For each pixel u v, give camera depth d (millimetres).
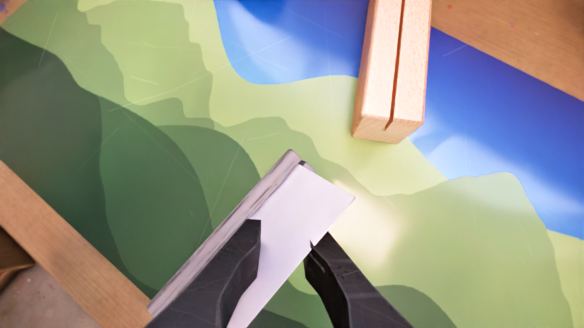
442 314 170
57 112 226
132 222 198
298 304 176
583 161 188
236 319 118
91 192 206
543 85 204
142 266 189
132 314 183
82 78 233
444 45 218
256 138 208
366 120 165
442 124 201
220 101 219
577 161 188
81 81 232
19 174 213
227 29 236
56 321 1029
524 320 166
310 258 120
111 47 239
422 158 196
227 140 209
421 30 172
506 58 213
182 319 79
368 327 83
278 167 169
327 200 132
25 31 251
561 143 192
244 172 202
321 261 112
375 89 164
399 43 176
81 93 229
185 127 215
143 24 244
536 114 199
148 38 239
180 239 192
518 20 221
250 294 122
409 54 168
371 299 93
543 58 211
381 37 173
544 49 213
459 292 172
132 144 214
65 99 229
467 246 179
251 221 131
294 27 232
